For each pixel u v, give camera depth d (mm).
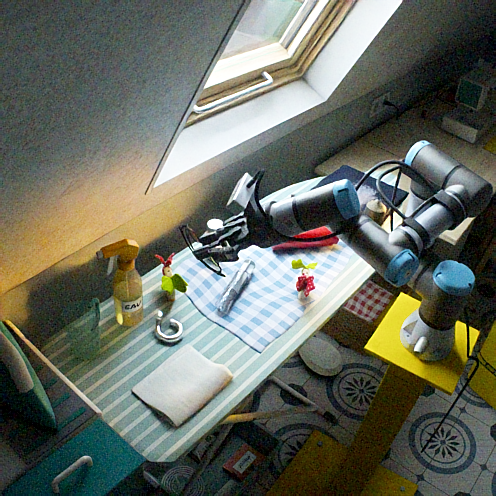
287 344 1187
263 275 1348
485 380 2135
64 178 940
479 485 1860
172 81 939
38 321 1278
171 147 1179
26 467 760
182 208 1544
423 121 2491
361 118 2236
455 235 1814
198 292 1282
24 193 873
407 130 2392
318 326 1239
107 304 1226
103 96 815
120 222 1346
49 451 790
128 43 742
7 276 1086
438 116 2562
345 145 2235
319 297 1308
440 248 2307
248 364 1135
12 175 799
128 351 1130
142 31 741
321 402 2137
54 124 776
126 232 1396
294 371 2249
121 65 778
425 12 1735
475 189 919
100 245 1338
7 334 874
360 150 2195
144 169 1182
